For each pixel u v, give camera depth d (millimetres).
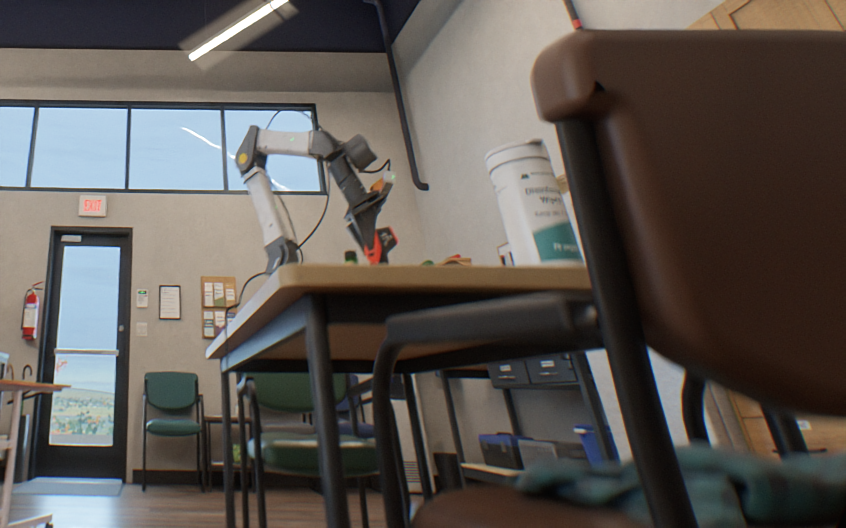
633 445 411
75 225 6063
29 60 7015
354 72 6922
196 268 5852
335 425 822
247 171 1519
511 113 4528
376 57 7020
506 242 4531
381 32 7191
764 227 434
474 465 4046
